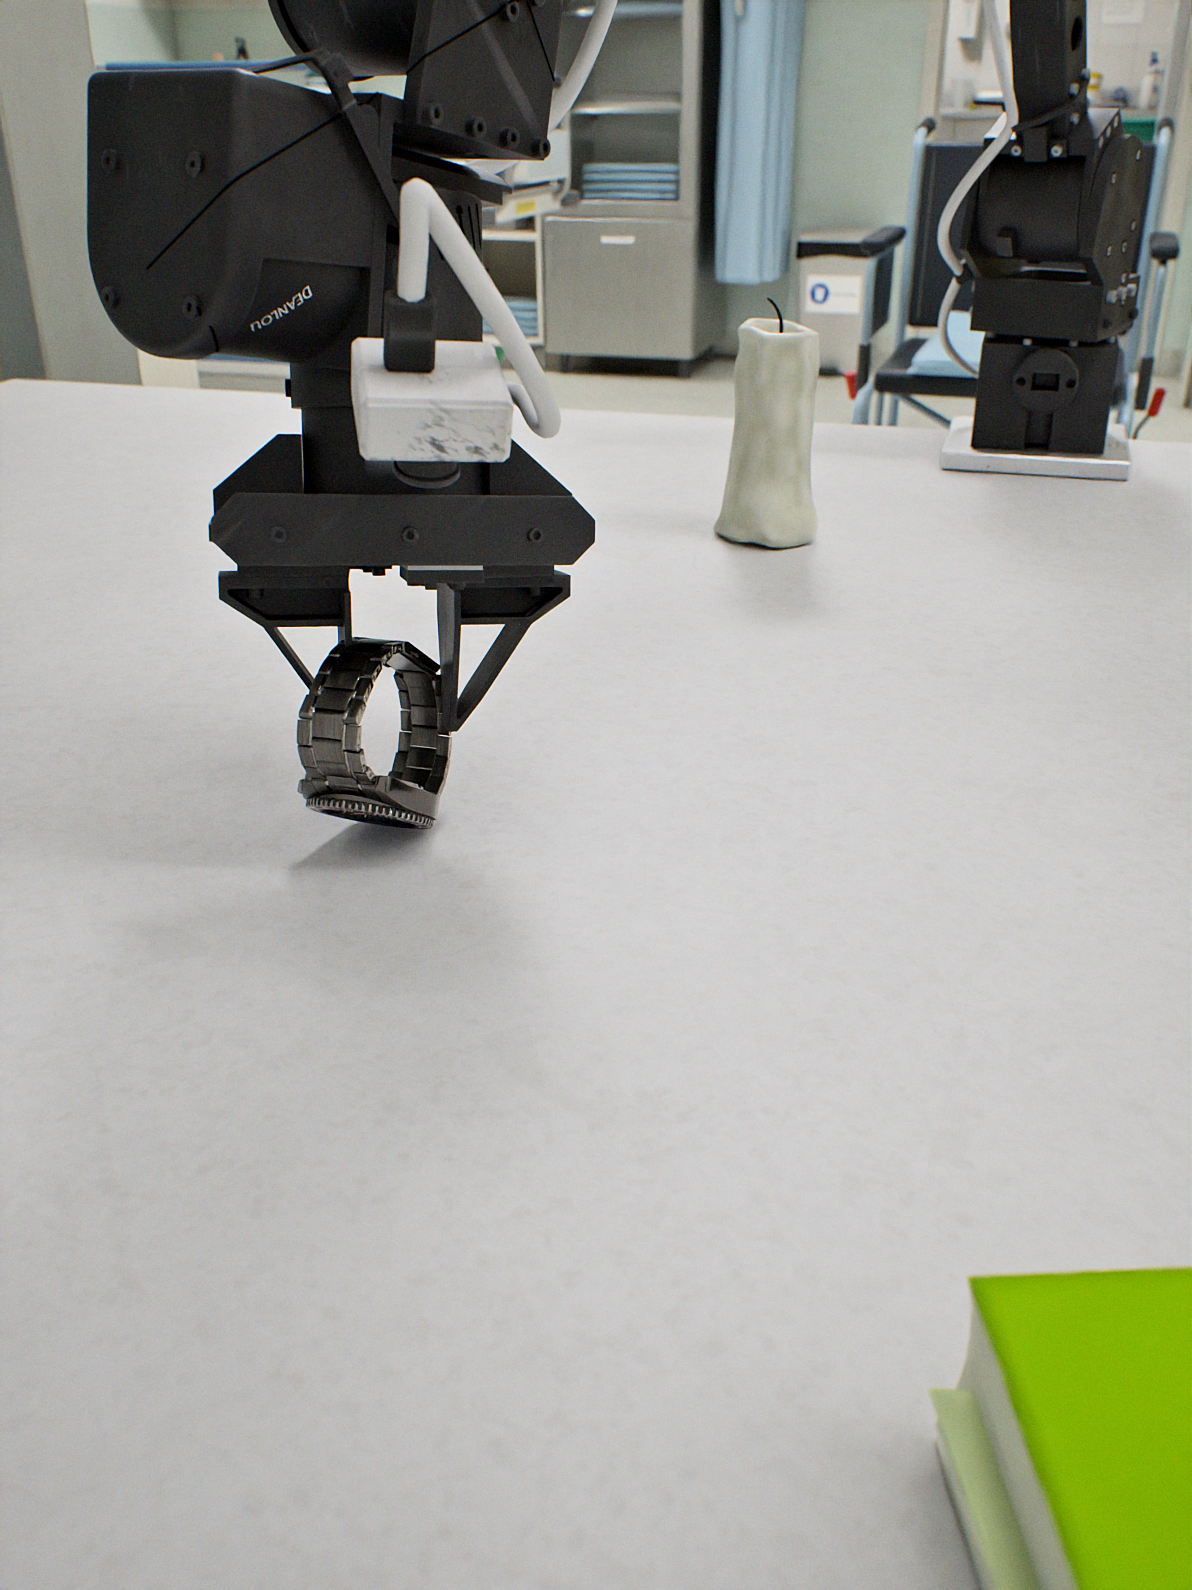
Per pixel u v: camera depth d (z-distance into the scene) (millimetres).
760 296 5657
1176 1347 223
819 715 555
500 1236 302
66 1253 298
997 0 7489
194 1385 267
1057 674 593
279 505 397
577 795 492
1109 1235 301
